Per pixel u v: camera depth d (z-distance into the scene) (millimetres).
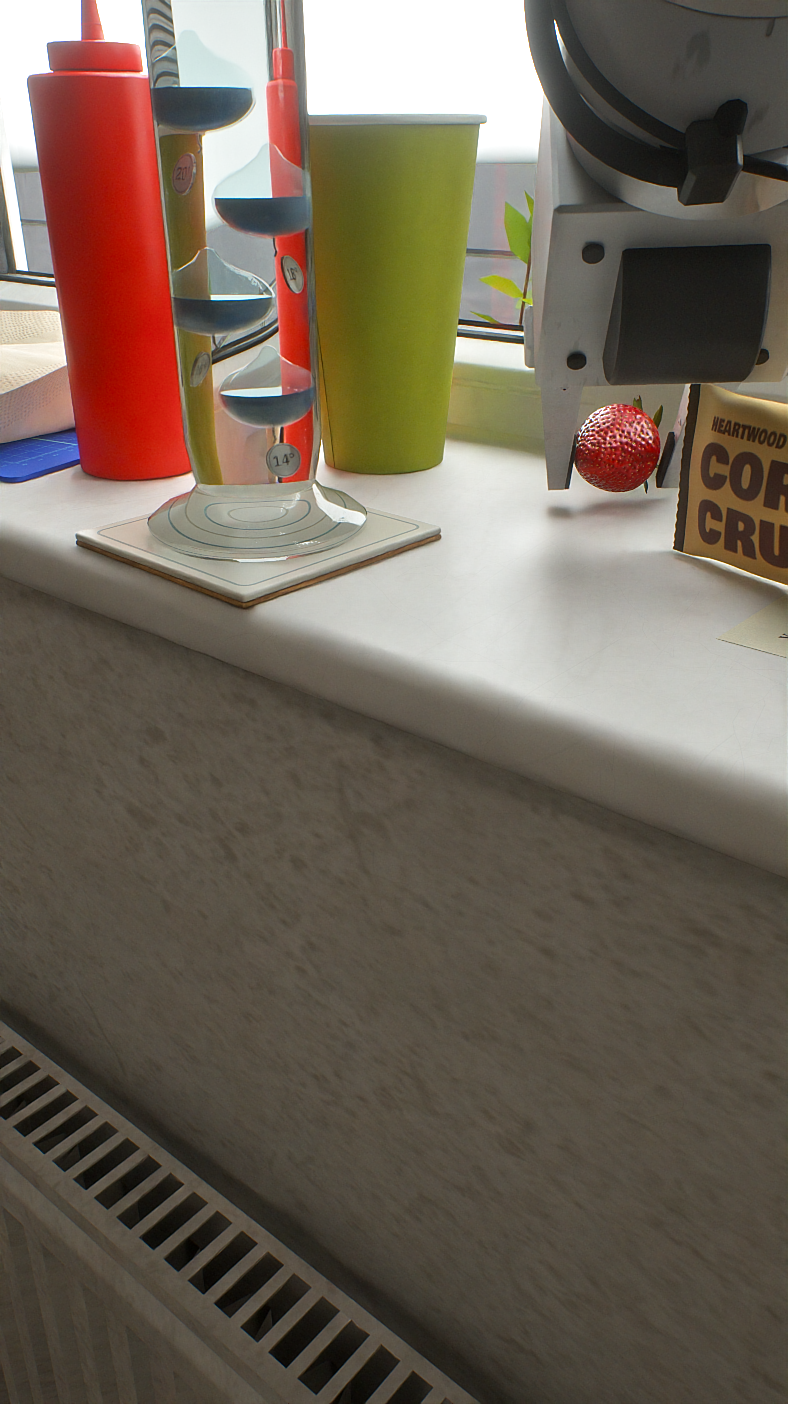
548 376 359
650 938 348
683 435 431
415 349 487
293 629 357
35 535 441
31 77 447
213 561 395
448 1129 450
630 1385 431
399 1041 452
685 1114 364
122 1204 530
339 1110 499
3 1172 573
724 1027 341
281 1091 526
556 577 392
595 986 370
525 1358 470
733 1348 387
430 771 386
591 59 264
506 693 312
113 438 498
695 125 256
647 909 344
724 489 380
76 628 502
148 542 414
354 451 511
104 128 445
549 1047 395
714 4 234
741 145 256
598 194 296
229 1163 585
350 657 342
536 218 358
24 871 625
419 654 334
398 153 445
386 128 440
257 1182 572
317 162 453
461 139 457
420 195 456
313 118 442
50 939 634
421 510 464
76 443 560
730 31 238
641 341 314
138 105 448
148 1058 605
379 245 462
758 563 377
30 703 554
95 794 543
